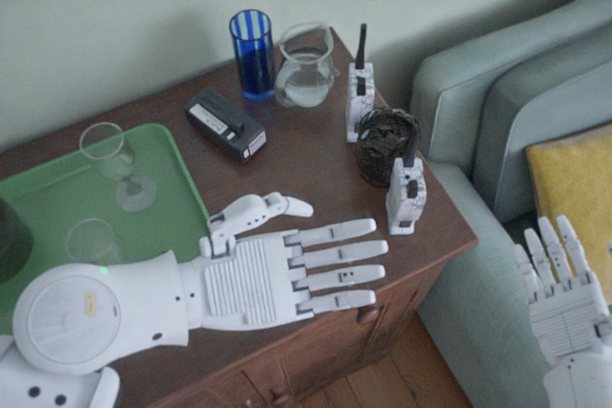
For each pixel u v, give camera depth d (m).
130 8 0.728
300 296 0.478
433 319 1.431
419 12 1.036
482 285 1.083
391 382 1.561
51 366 0.365
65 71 0.763
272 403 1.057
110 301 0.383
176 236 0.750
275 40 0.913
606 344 0.535
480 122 1.124
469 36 1.194
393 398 1.541
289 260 0.485
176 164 0.793
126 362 0.677
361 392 1.548
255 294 0.454
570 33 1.078
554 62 1.035
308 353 1.004
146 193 0.780
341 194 0.783
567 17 1.077
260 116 0.842
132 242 0.746
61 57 0.740
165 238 0.749
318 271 0.731
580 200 1.083
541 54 1.074
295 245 0.483
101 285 0.383
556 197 1.089
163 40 0.799
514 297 1.061
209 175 0.796
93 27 0.725
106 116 0.841
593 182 1.074
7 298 0.711
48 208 0.768
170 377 0.670
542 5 1.231
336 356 1.191
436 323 1.422
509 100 1.017
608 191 1.079
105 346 0.377
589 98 1.048
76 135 0.825
